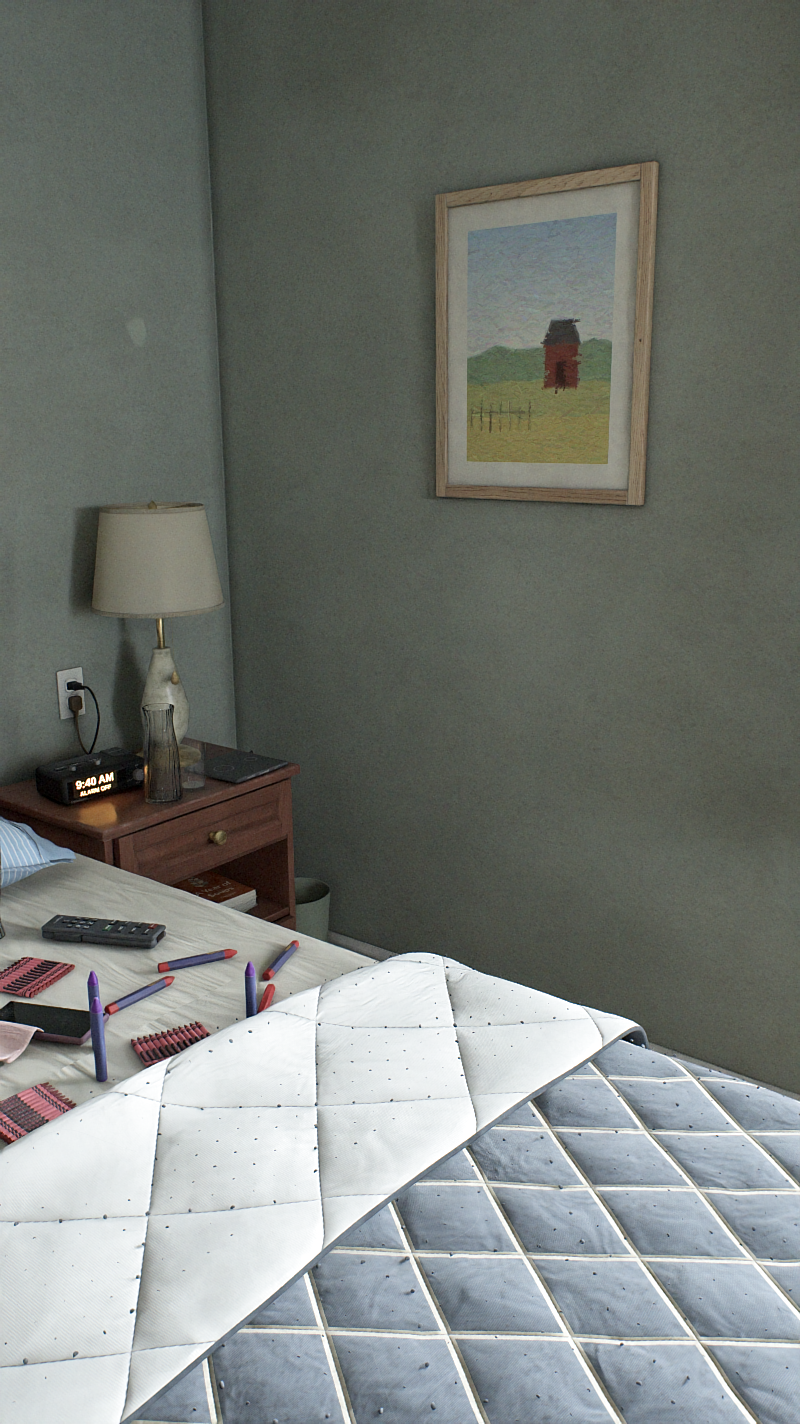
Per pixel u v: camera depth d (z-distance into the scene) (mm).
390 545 2717
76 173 2554
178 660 2987
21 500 2564
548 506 2433
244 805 2606
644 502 2296
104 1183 1195
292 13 2590
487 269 2398
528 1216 1163
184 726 2732
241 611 3075
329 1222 1129
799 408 2075
